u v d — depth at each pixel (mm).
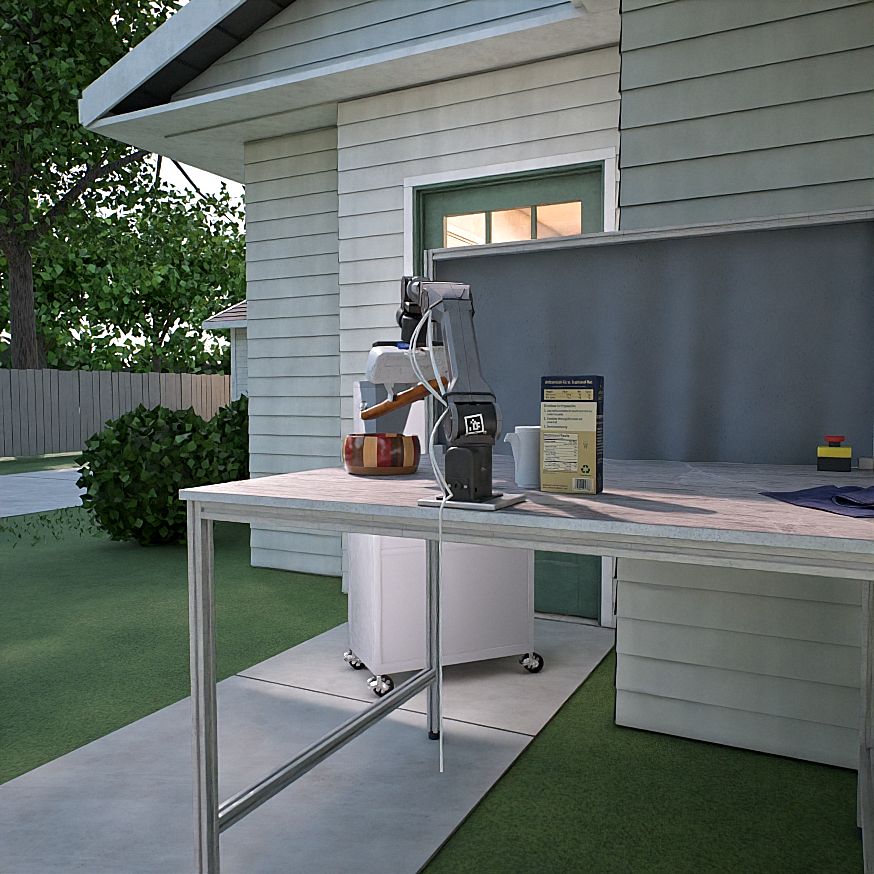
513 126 3569
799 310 1899
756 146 2195
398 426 2663
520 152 3560
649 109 2324
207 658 1484
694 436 2019
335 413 4444
